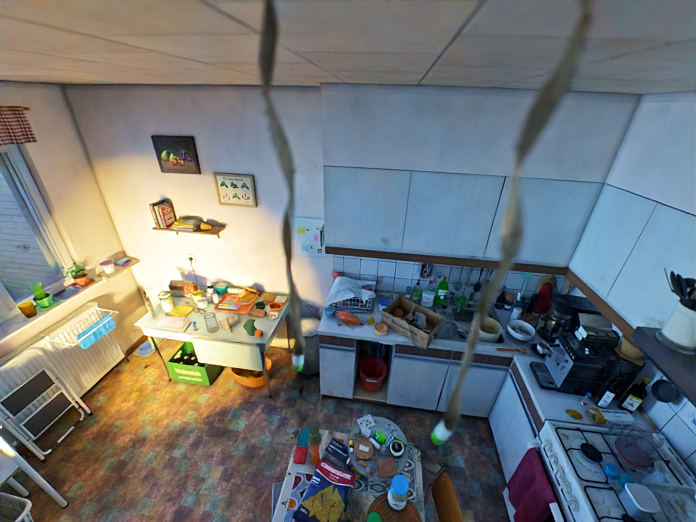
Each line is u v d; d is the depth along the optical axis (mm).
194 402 2515
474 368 2121
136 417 2369
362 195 1882
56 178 2154
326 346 2247
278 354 3045
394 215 1916
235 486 1960
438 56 746
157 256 2779
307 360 2697
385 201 1880
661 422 1478
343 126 1699
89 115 2203
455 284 2419
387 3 388
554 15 402
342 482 1318
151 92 2059
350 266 2525
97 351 2496
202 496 1900
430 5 389
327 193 1909
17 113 1840
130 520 1766
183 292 2644
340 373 2352
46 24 517
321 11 429
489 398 2251
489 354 2011
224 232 2540
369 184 1842
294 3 399
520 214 284
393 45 638
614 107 1466
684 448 1349
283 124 2041
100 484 1930
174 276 2871
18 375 1927
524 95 1497
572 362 1582
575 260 1841
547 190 1706
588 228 1746
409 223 1928
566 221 1776
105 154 2342
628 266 1429
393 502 1223
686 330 1001
